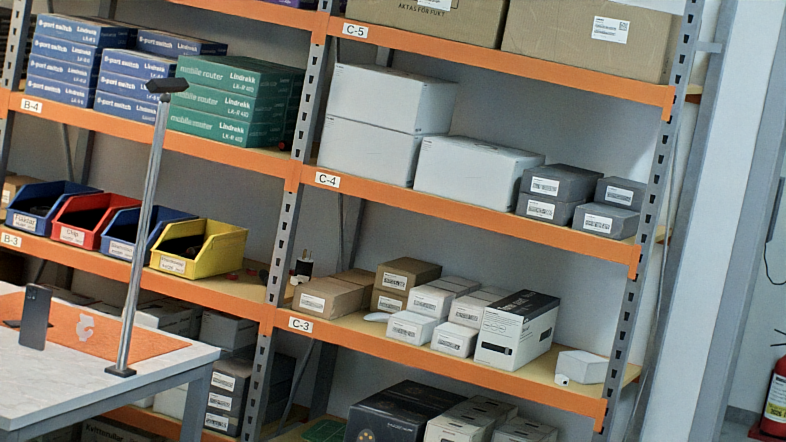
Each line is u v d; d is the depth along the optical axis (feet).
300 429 15.081
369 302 14.819
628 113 14.426
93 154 16.536
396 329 13.749
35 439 15.239
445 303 14.038
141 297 16.461
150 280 14.492
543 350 14.284
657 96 12.647
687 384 14.426
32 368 12.318
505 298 13.946
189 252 14.811
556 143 14.698
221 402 14.444
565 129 14.656
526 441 13.753
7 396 11.508
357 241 15.471
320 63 13.704
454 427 13.688
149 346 13.590
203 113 14.273
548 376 13.506
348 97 13.745
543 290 14.859
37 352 12.776
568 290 14.770
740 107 14.047
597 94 14.518
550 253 14.805
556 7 13.008
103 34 14.683
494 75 14.864
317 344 15.760
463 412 14.215
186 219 15.229
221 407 14.449
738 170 14.100
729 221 14.167
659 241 14.370
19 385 11.825
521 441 13.770
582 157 14.618
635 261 12.818
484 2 13.227
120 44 15.015
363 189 13.644
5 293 14.419
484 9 13.233
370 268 15.484
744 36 13.981
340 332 13.833
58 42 14.780
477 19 13.262
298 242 15.745
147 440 15.439
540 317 13.873
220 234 14.753
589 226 13.051
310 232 15.688
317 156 14.532
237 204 15.959
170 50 14.990
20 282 16.846
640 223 12.789
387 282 14.531
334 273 15.629
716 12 14.055
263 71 14.256
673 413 14.496
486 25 13.239
